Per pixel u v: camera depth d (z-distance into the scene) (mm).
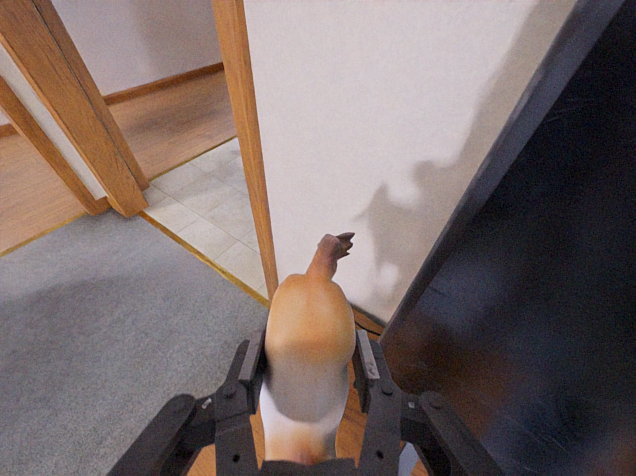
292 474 85
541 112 101
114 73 2345
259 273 1348
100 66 2247
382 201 408
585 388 168
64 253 1356
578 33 85
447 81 267
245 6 342
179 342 1107
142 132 2141
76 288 1236
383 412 104
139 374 1022
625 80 84
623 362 143
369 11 269
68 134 1168
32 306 1169
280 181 523
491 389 227
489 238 144
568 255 126
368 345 141
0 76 1024
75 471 837
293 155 458
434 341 231
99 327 1128
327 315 140
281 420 132
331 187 452
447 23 241
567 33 87
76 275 1280
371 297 590
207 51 2906
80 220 1505
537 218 124
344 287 631
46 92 1036
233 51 382
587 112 94
